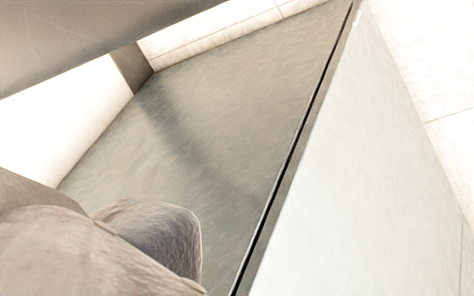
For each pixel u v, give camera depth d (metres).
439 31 1.292
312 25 1.230
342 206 0.878
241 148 0.920
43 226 0.054
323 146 0.881
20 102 1.137
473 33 1.278
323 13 1.260
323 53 1.081
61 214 0.057
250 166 0.860
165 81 1.378
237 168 0.874
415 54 1.324
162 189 0.930
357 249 0.879
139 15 0.293
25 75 0.324
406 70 1.343
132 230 0.101
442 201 1.286
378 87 1.152
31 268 0.051
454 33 1.286
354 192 0.926
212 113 1.090
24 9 0.303
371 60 1.163
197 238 0.108
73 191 1.090
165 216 0.105
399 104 1.229
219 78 1.226
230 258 0.700
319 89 0.971
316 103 0.934
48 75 0.326
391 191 1.056
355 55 1.098
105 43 0.306
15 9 0.304
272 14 1.358
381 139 1.087
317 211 0.810
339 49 1.068
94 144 1.248
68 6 0.297
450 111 1.360
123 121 1.283
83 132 1.246
